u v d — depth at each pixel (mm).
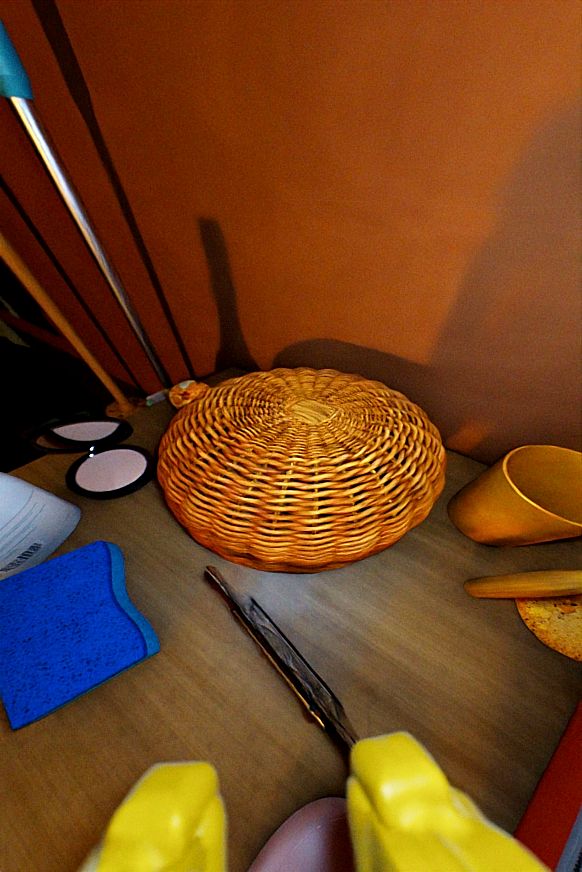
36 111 203
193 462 172
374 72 140
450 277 188
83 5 183
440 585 208
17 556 189
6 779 140
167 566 212
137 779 141
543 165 134
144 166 247
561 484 213
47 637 160
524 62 117
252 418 174
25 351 1726
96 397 1158
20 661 152
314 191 193
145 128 221
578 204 137
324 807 132
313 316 272
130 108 216
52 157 221
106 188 288
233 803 137
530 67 117
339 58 143
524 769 147
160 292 374
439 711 162
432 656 179
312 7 135
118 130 234
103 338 612
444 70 129
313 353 309
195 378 518
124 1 170
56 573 183
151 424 316
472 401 250
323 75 150
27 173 336
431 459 174
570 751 141
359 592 204
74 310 580
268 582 206
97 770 143
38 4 196
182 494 172
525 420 237
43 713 139
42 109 258
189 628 186
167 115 206
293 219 214
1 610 168
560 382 201
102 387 966
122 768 144
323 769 145
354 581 209
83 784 140
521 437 251
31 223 415
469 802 52
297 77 156
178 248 298
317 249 221
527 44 114
